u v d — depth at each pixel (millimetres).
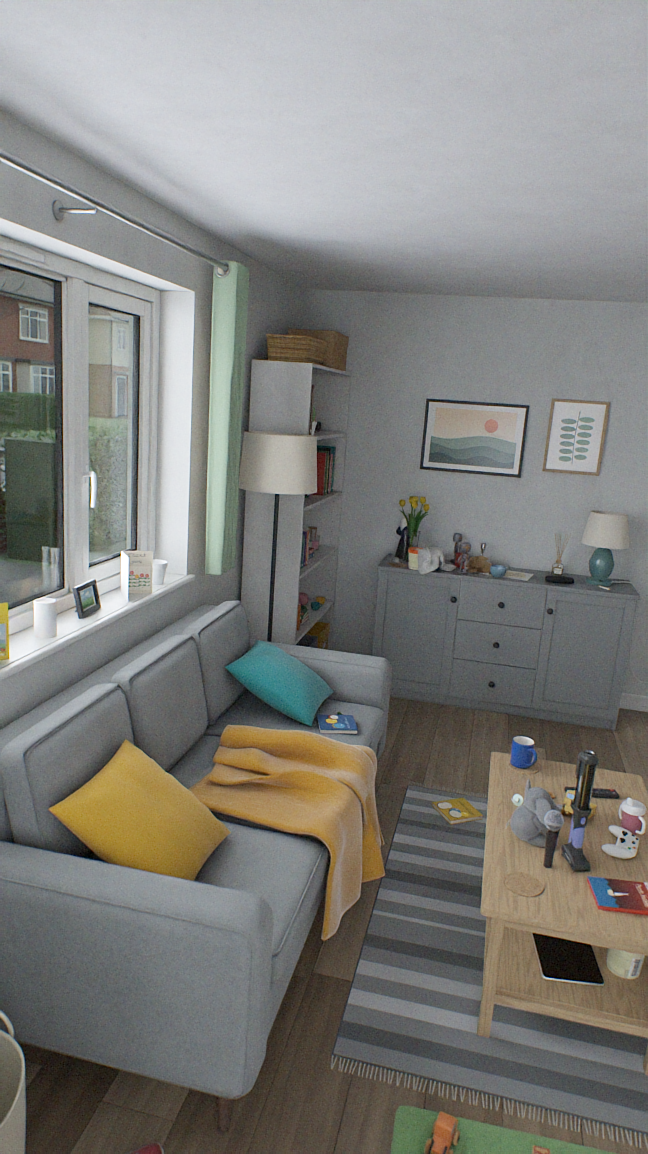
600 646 4318
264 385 3869
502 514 4707
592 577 4435
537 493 4634
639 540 4557
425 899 2778
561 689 4418
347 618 5072
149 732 2506
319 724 3103
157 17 1382
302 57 1503
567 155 1960
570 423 4503
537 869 2251
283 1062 2062
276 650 3348
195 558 3510
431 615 4502
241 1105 1929
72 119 1951
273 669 3167
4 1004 1855
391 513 4862
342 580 5026
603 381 4424
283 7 1315
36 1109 1880
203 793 2516
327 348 4262
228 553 3496
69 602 2790
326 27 1375
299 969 2401
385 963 2446
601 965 2300
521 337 4475
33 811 1939
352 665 3443
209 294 3311
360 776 2701
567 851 2292
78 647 2593
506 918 2053
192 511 3411
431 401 4643
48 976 1808
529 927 2090
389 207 2603
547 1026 2240
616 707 4359
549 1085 2043
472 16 1301
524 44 1387
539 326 4441
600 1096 2021
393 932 2592
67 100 1822
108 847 1938
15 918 1794
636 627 4664
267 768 2683
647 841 2443
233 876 2138
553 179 2167
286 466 3533
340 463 4827
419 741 4095
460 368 4587
